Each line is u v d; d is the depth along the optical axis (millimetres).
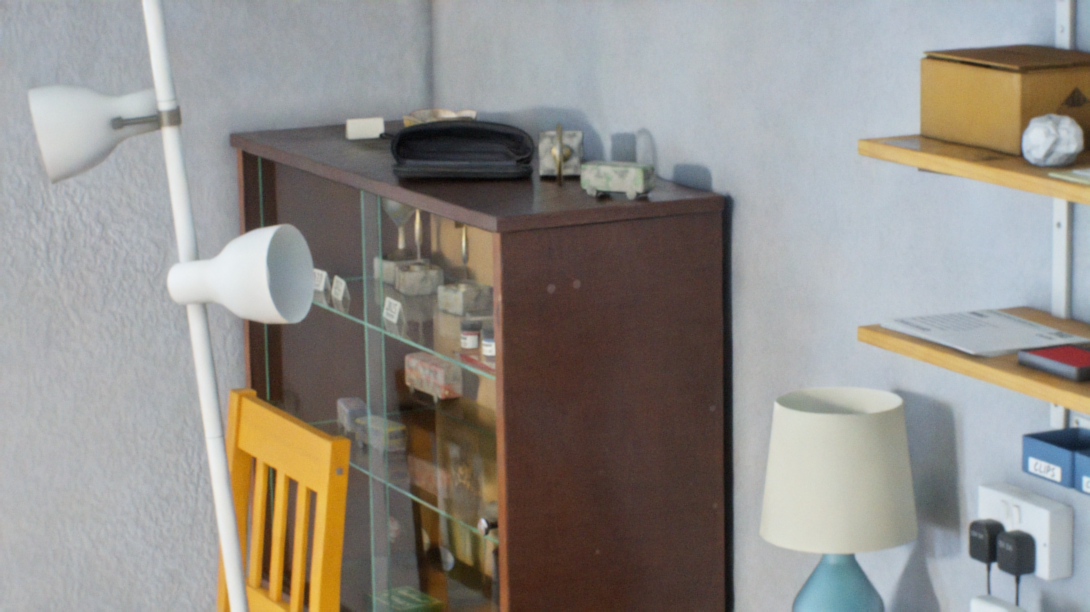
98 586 5005
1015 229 3644
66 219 4876
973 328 3476
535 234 4115
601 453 4218
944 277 3793
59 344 4905
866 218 3943
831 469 3711
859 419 3706
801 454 3725
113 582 5016
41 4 4800
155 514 5030
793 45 4063
